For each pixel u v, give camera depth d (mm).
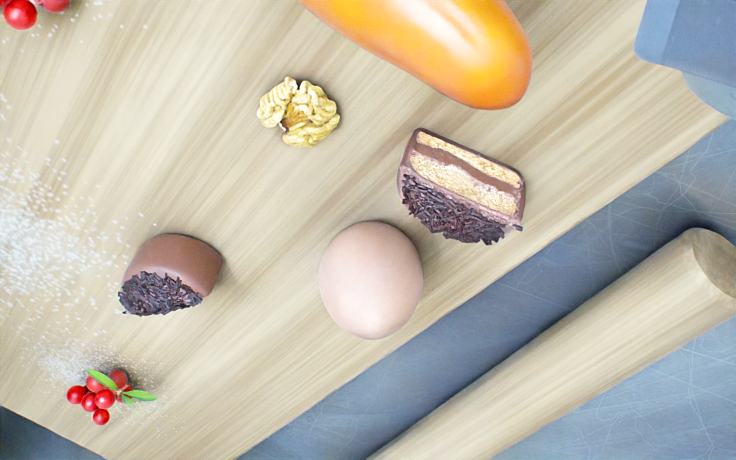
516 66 218
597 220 350
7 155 375
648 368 410
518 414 400
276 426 491
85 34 314
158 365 474
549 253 370
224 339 439
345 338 412
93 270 423
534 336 413
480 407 417
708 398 415
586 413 449
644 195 335
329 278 319
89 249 411
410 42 220
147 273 367
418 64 224
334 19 229
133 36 309
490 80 218
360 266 312
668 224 342
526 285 389
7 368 522
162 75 319
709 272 317
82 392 489
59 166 372
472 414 422
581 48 268
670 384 414
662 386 417
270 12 287
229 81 313
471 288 363
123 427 541
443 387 464
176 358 464
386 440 520
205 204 366
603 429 455
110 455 577
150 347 463
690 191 328
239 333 432
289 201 352
